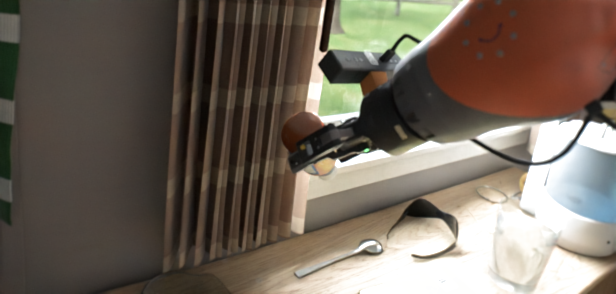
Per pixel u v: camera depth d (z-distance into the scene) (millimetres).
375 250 836
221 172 619
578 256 904
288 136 531
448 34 367
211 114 584
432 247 884
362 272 785
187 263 743
